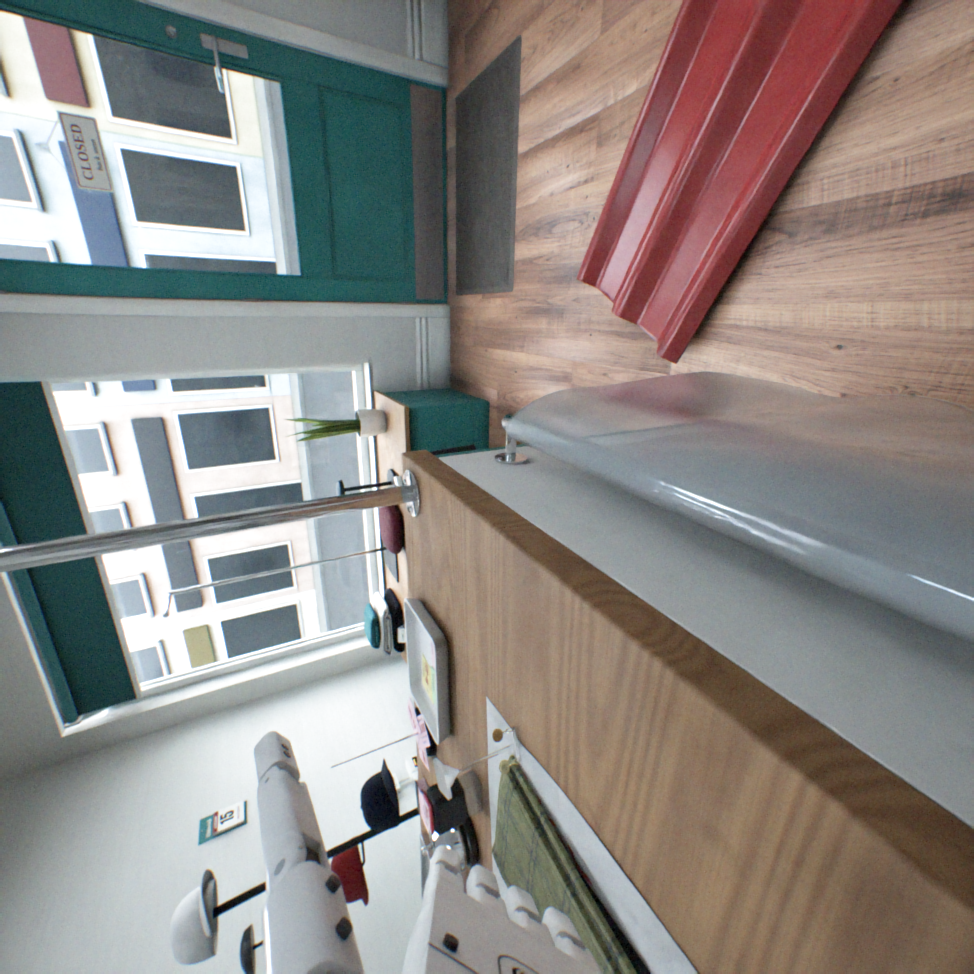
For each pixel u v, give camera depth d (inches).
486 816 21.78
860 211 35.32
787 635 11.19
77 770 92.26
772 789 8.28
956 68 30.33
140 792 88.04
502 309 83.14
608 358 61.40
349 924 4.52
